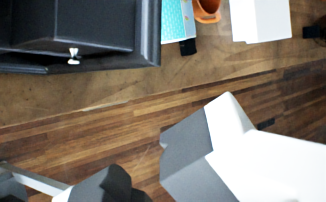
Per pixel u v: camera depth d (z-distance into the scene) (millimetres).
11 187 1231
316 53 1283
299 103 3249
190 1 617
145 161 1969
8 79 528
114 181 71
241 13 887
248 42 883
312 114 3461
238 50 935
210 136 59
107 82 654
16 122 539
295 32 1161
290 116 3130
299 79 3236
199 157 55
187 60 800
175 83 776
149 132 1983
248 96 2650
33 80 556
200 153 56
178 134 65
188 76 803
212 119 62
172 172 57
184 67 794
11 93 532
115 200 70
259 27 874
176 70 776
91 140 1726
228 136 55
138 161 1934
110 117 1800
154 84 734
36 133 1530
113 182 70
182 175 56
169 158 61
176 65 776
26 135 1499
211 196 58
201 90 2276
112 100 663
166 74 756
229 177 52
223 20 887
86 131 1705
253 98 2698
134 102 1904
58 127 1603
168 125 2083
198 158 55
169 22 574
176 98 2122
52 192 1069
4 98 524
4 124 525
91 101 631
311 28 1175
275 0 927
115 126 1822
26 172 1211
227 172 51
